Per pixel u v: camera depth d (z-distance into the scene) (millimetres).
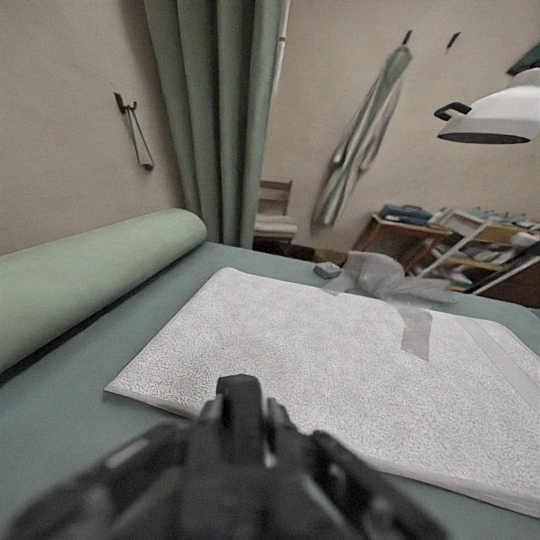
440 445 205
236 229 1049
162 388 220
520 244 733
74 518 56
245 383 134
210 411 116
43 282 227
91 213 564
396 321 371
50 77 395
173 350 260
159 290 391
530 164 1151
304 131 1295
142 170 670
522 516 180
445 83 1004
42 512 52
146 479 82
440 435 212
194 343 277
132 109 533
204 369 246
